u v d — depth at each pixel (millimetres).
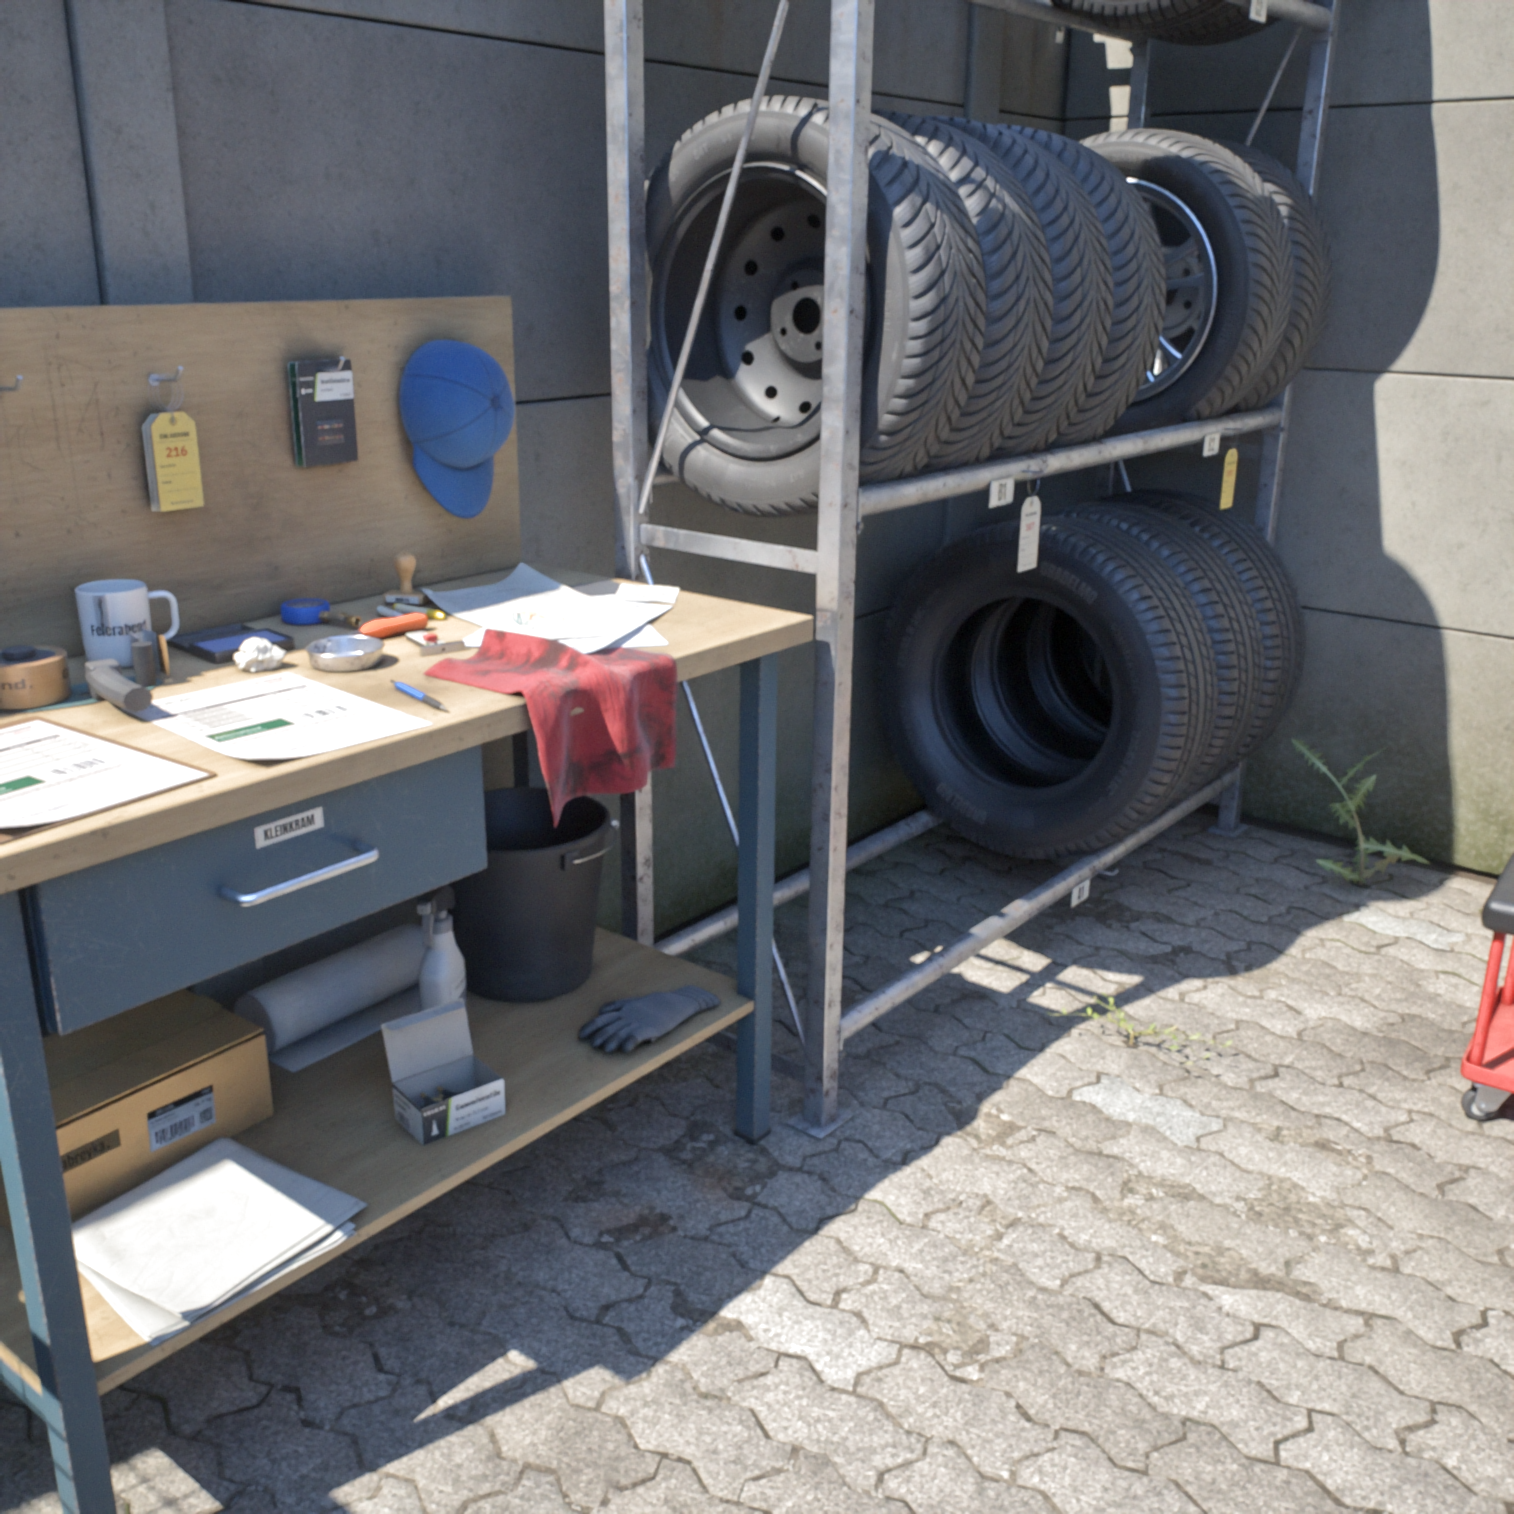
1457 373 3195
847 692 2193
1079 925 3150
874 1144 2373
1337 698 3528
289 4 2005
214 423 1960
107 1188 1792
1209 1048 2667
